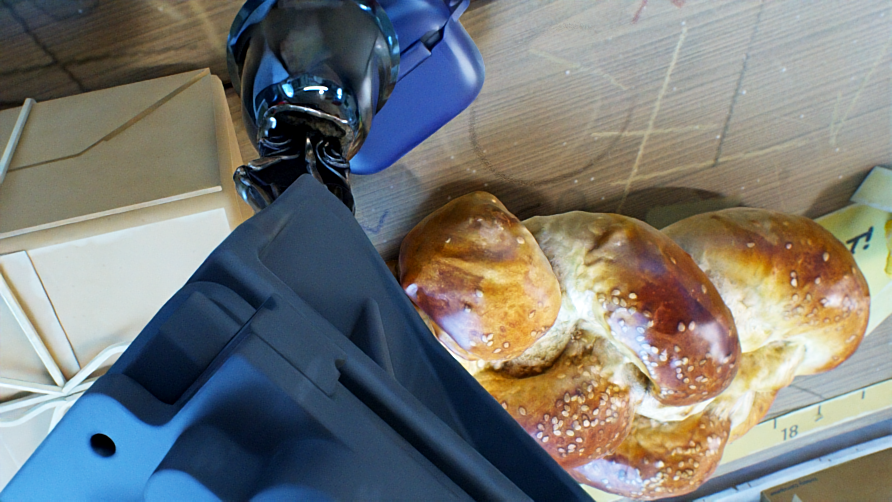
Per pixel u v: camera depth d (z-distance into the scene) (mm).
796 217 324
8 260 203
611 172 326
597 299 292
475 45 266
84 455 70
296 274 123
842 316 315
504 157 313
